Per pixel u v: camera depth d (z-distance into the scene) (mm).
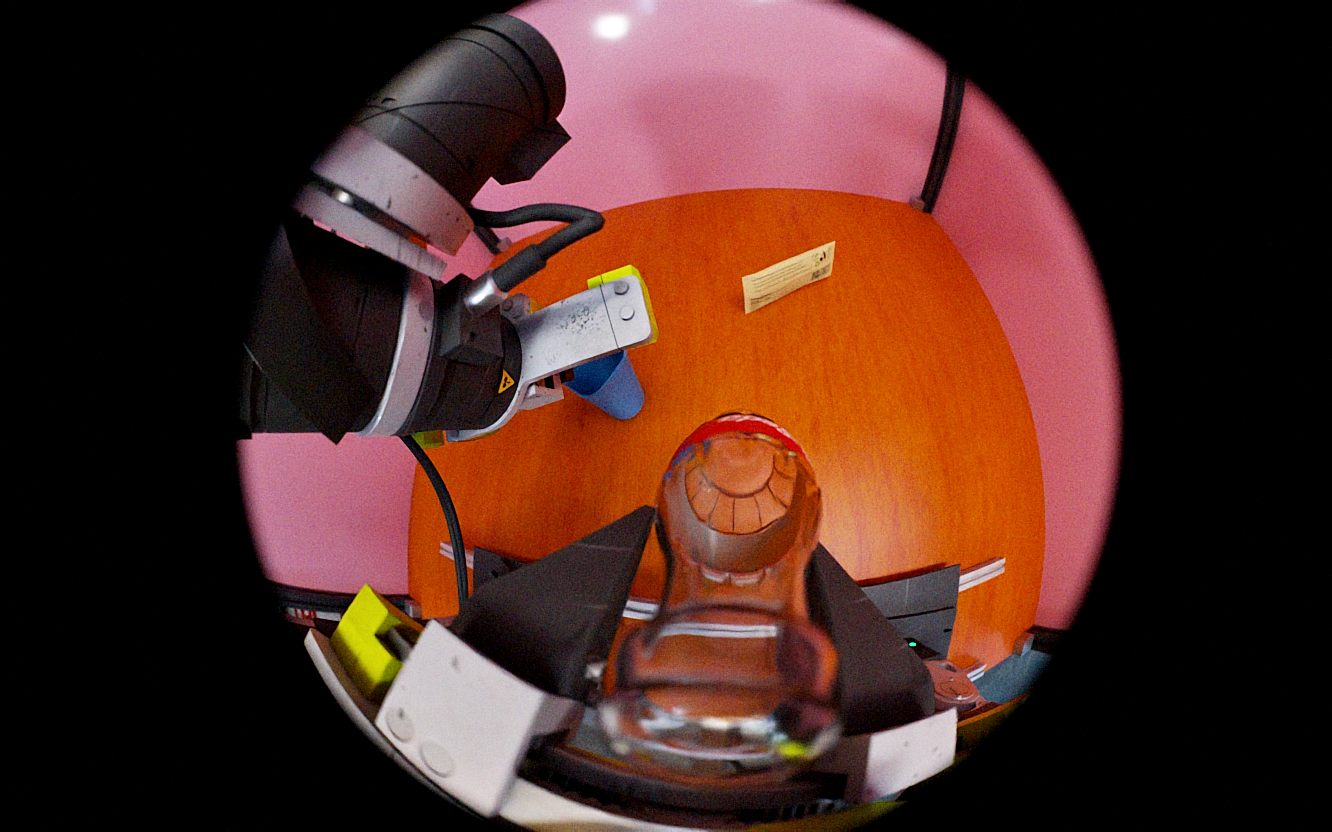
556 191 480
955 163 218
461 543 126
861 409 292
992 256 241
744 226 432
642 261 444
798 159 390
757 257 399
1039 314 166
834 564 69
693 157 420
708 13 114
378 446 329
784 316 353
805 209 427
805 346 332
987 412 243
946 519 224
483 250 563
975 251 283
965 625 163
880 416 284
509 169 54
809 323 342
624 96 286
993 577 171
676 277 414
